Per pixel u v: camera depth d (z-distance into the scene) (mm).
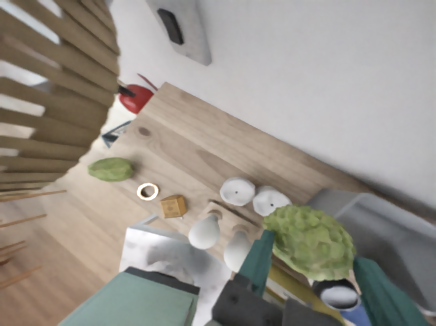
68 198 1563
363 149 176
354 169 247
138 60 328
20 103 1680
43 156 60
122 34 241
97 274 1505
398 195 250
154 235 446
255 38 113
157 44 208
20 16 993
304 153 301
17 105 1690
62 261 1596
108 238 1469
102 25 61
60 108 52
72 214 1556
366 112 122
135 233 459
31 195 1299
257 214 321
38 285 1675
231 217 321
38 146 55
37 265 1673
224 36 127
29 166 59
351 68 95
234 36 122
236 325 57
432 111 93
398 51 75
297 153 303
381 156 169
